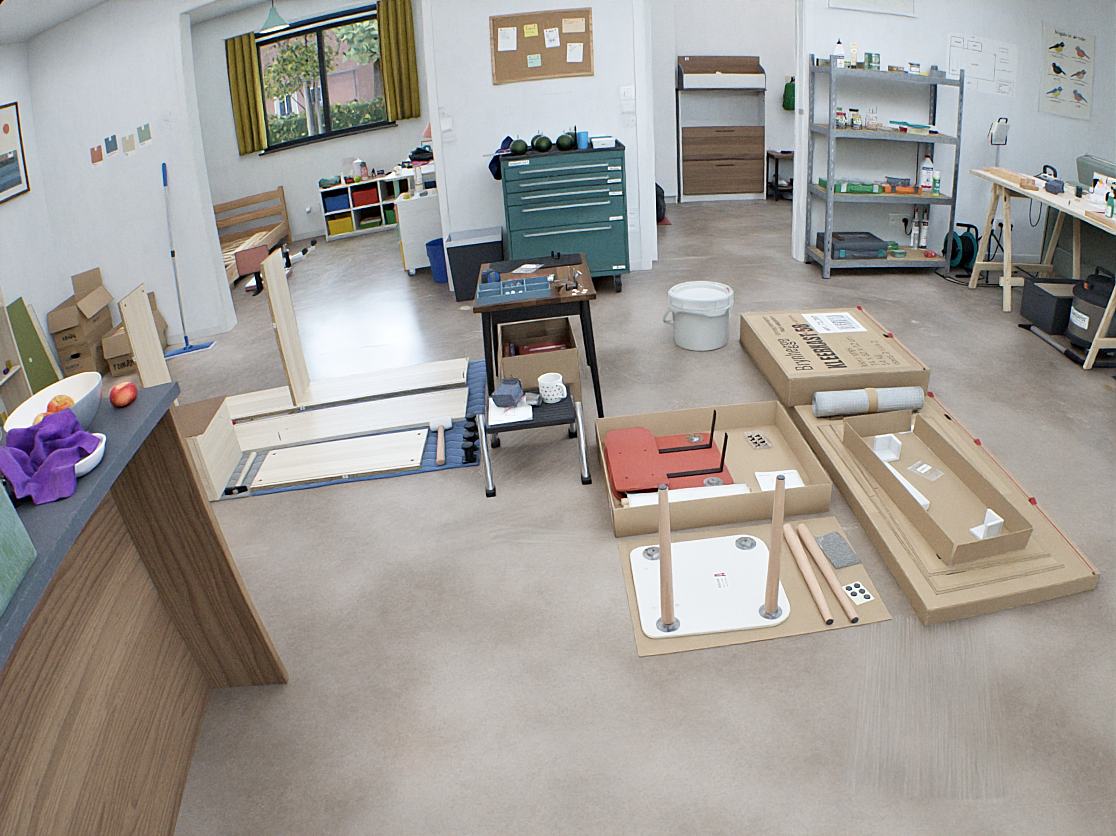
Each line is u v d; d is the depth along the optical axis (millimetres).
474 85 3766
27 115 2881
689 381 3260
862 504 2361
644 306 4076
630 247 4567
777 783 1592
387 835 1462
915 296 4246
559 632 2008
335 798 1533
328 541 2357
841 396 2790
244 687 1804
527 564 2250
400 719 1745
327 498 2573
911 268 4741
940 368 3378
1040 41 4020
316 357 3725
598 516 2446
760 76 5842
